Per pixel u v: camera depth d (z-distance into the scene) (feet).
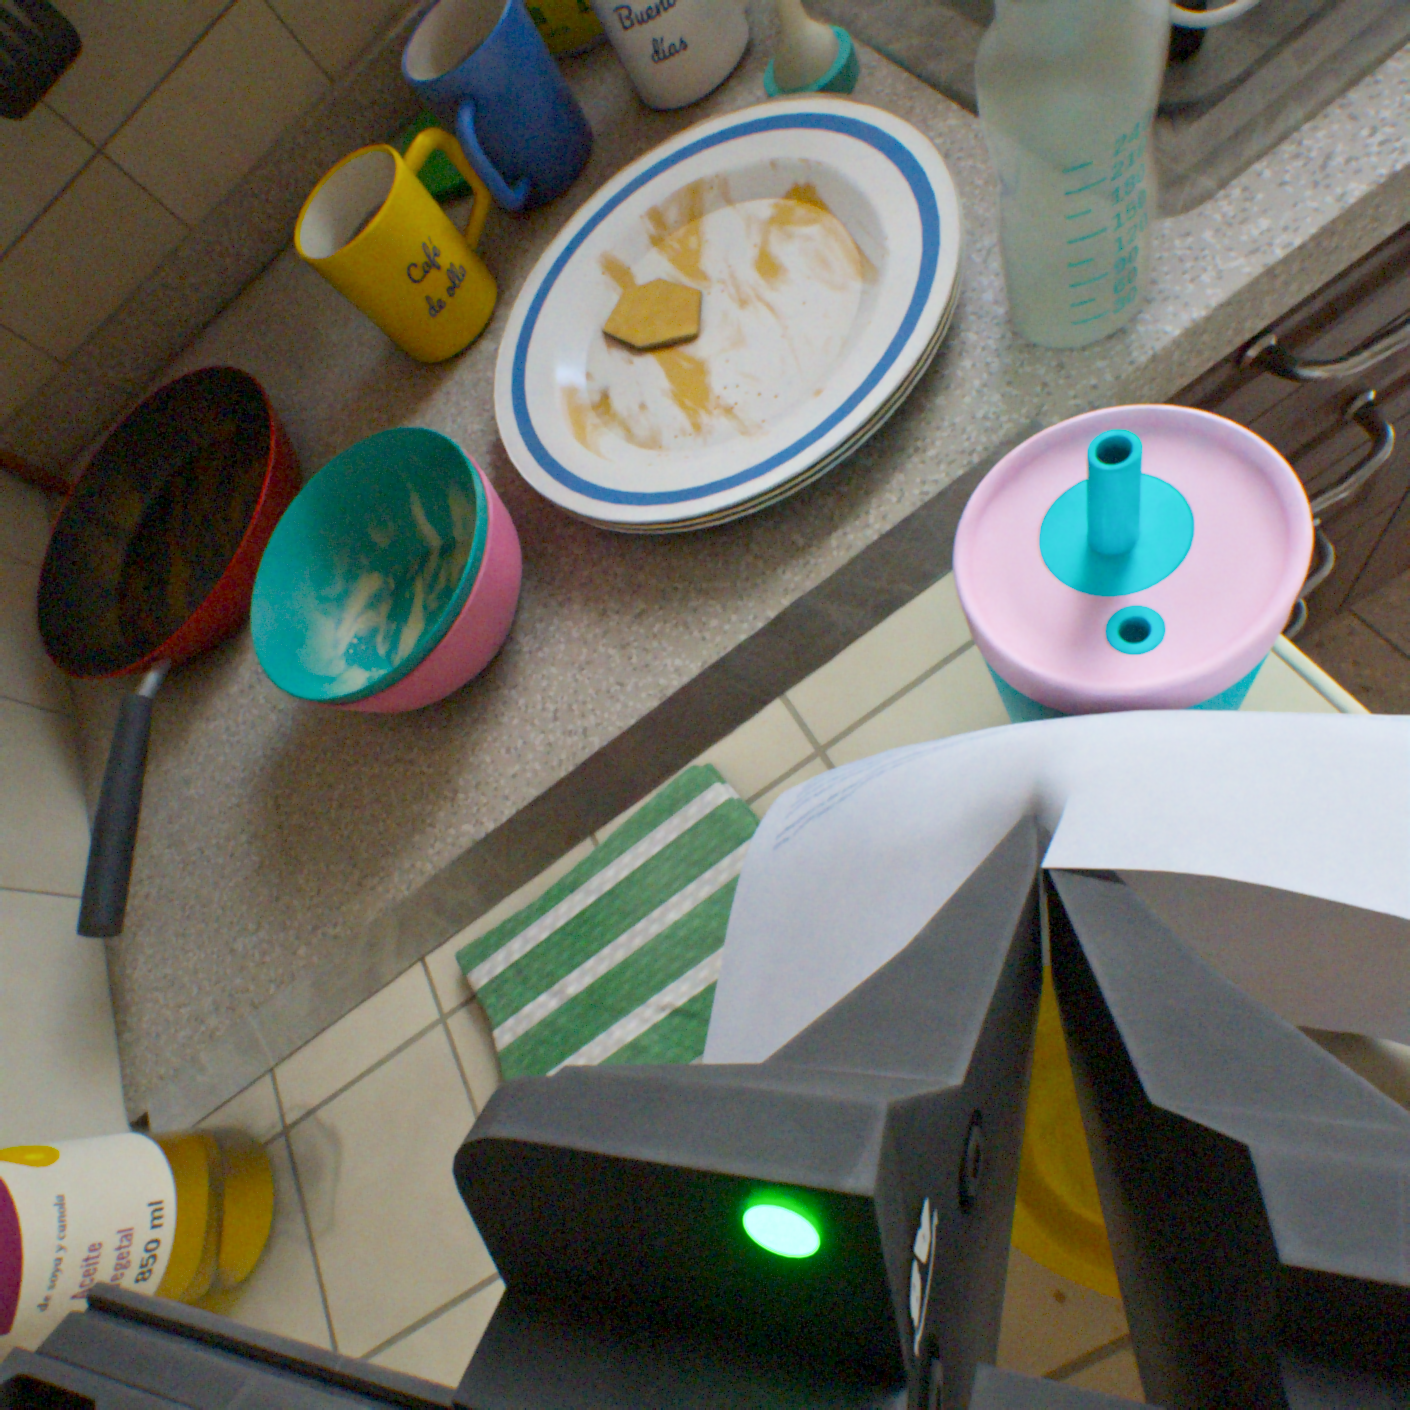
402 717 1.574
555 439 1.485
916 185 1.298
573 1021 1.198
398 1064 1.351
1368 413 1.789
